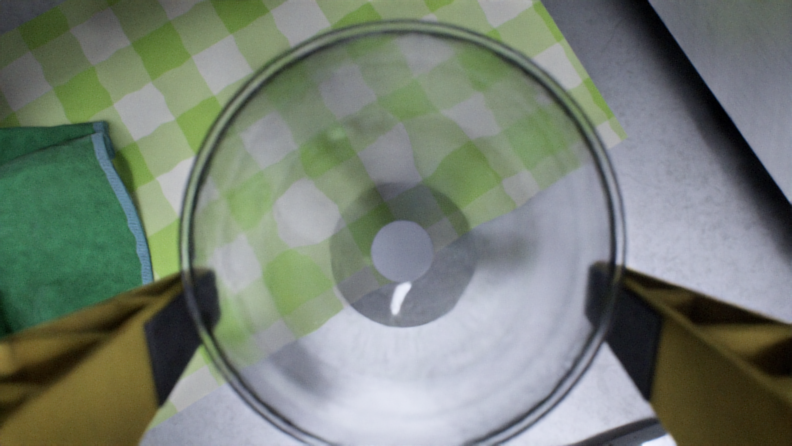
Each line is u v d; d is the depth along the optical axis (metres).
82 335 0.075
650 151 0.252
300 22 0.261
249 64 0.260
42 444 0.058
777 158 0.225
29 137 0.251
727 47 0.216
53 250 0.247
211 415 0.246
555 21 0.259
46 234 0.246
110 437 0.071
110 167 0.235
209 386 0.245
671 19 0.236
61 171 0.231
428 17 0.258
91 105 0.260
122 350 0.075
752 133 0.230
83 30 0.264
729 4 0.204
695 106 0.253
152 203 0.253
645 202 0.250
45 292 0.245
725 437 0.065
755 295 0.244
